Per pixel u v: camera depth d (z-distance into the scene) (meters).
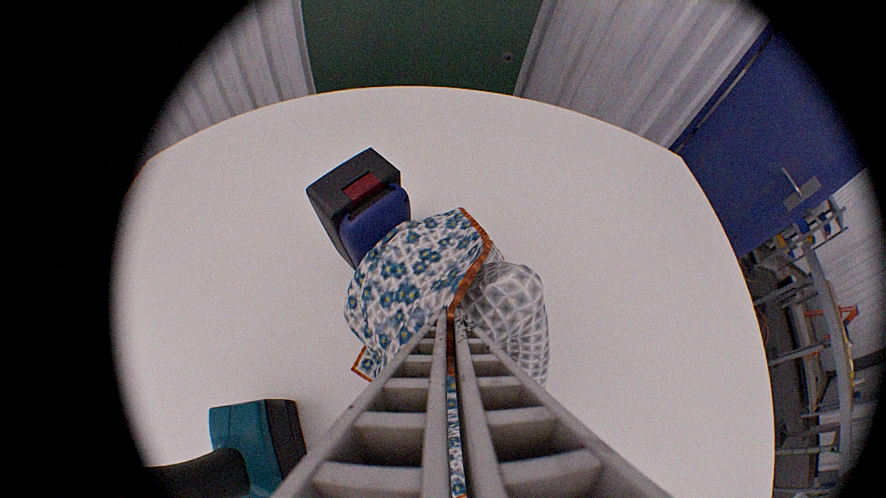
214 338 0.167
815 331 2.483
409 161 0.315
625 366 0.274
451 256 0.168
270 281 0.211
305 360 0.197
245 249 0.212
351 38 0.408
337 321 0.219
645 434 0.247
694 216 0.459
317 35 0.348
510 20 0.447
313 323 0.212
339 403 0.193
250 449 0.103
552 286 0.289
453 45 0.519
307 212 0.251
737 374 0.323
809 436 1.509
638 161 0.476
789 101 0.365
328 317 0.218
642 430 0.249
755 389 0.326
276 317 0.201
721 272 0.411
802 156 0.407
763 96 0.498
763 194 0.661
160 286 0.145
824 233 1.170
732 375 0.318
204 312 0.170
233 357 0.171
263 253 0.218
